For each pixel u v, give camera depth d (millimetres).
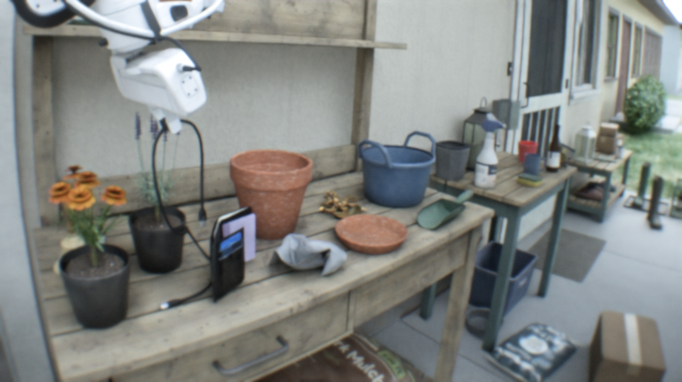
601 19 3609
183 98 501
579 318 1750
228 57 1154
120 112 960
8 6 747
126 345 484
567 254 2434
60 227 784
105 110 934
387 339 1672
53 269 631
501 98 2157
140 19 500
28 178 812
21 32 788
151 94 545
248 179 834
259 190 836
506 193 1574
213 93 1131
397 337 1687
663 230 2682
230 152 1180
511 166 1956
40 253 665
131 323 534
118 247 585
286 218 871
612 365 1198
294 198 870
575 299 1922
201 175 645
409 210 1092
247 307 623
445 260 1021
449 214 984
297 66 1317
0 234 749
